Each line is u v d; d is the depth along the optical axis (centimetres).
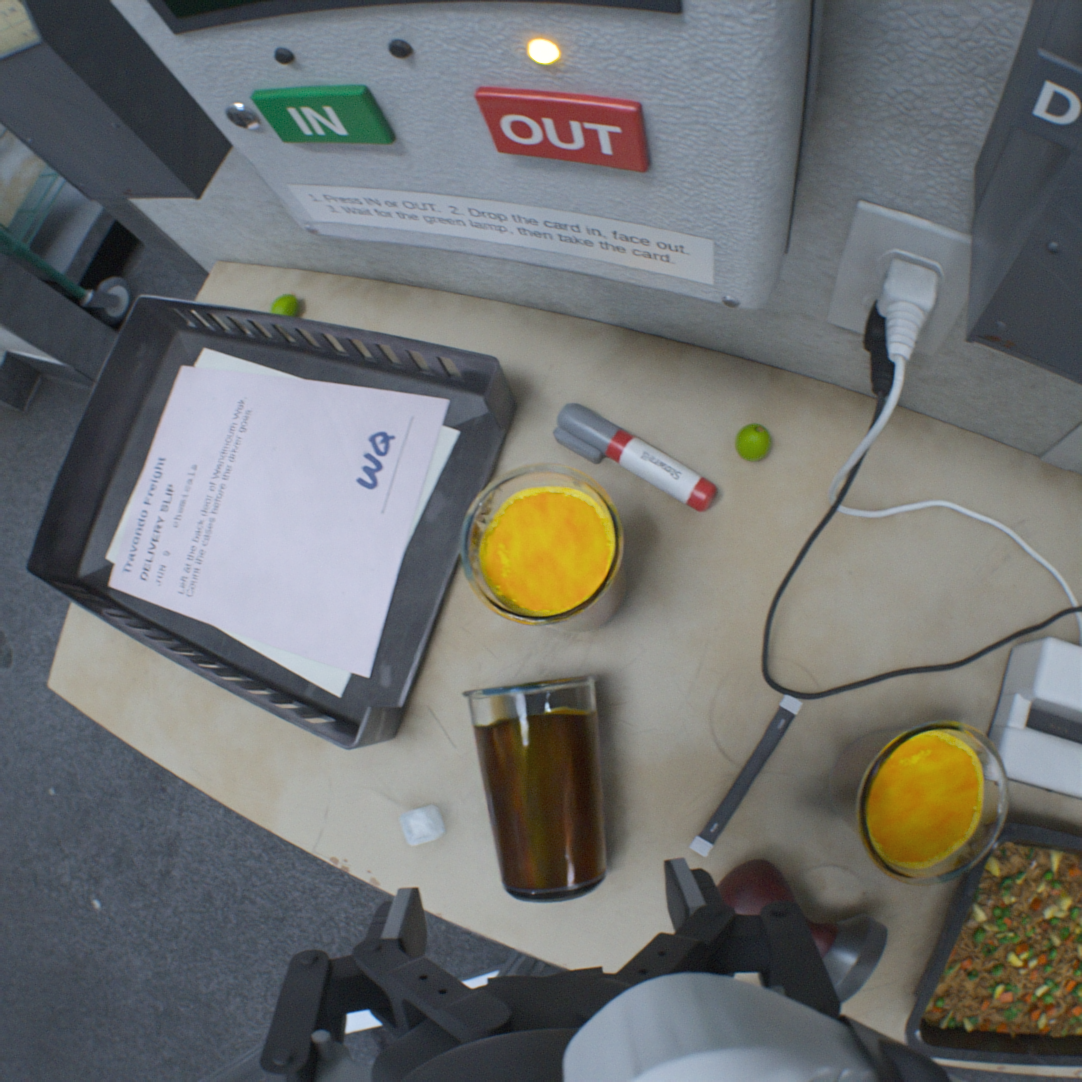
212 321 54.9
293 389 54.9
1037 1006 31.1
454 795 46.0
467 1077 10.4
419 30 14.9
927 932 37.0
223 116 20.7
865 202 27.8
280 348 56.0
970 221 25.7
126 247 173.3
